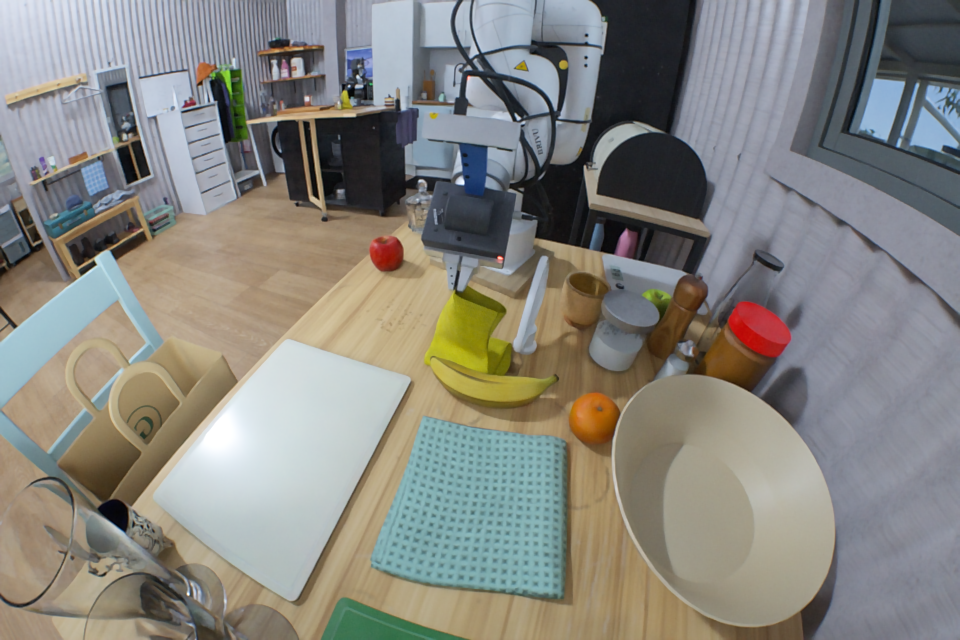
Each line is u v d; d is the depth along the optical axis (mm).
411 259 680
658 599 211
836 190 270
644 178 709
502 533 272
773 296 409
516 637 198
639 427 319
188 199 2834
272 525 255
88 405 323
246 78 3215
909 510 107
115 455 365
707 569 217
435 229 378
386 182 2599
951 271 109
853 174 259
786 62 348
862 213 226
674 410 336
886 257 193
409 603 220
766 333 297
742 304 343
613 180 740
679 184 685
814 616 151
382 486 309
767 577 178
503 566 246
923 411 125
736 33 511
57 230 1513
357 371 426
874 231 208
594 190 805
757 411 296
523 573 239
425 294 583
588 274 526
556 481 308
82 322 406
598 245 1078
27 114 1113
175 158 2553
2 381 243
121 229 2324
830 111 291
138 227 2294
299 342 470
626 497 279
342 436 346
